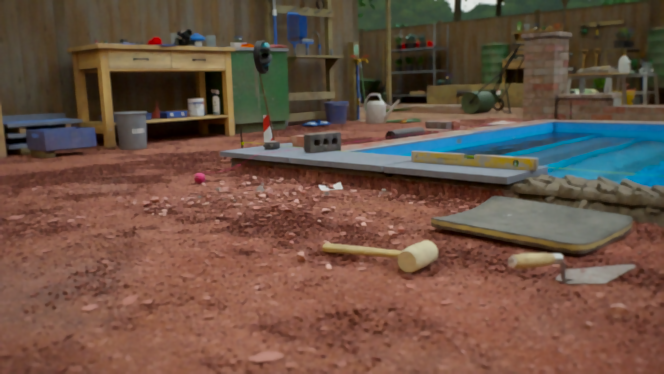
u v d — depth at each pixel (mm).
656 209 1976
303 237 1936
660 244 1733
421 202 2424
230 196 2671
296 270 1588
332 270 1582
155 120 5465
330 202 2492
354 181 2883
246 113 6354
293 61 7082
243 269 1615
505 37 12888
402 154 4316
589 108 6218
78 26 5539
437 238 1873
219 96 6314
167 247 1862
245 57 6275
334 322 1236
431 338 1145
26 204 2644
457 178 2461
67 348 1151
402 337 1153
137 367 1059
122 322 1267
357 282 1478
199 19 6443
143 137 5009
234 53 6170
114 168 3807
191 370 1044
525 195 2303
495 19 12985
